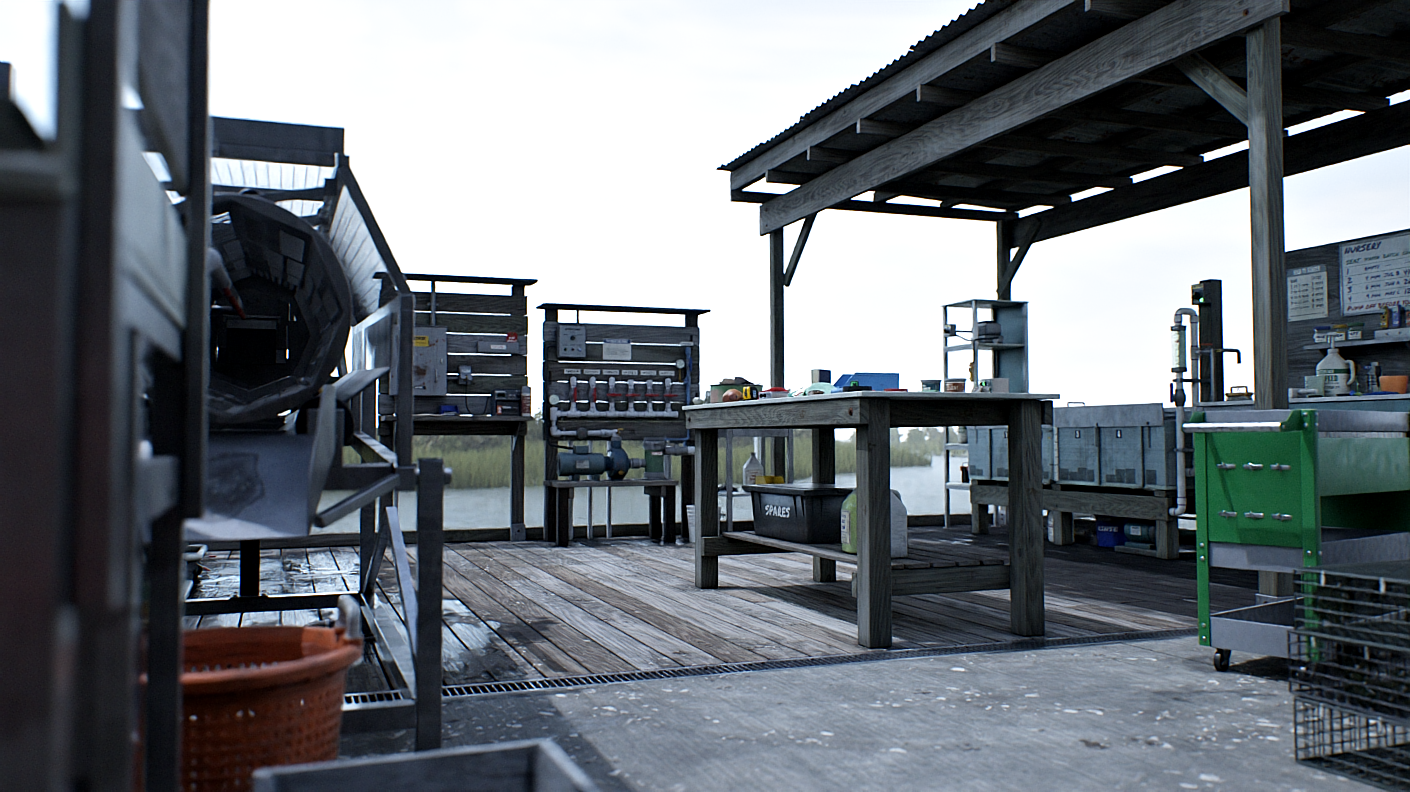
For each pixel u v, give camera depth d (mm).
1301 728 2729
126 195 700
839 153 7342
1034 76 5515
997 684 3217
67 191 645
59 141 649
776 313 8507
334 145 2242
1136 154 7359
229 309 3728
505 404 7612
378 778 1517
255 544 3861
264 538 2017
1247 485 3324
